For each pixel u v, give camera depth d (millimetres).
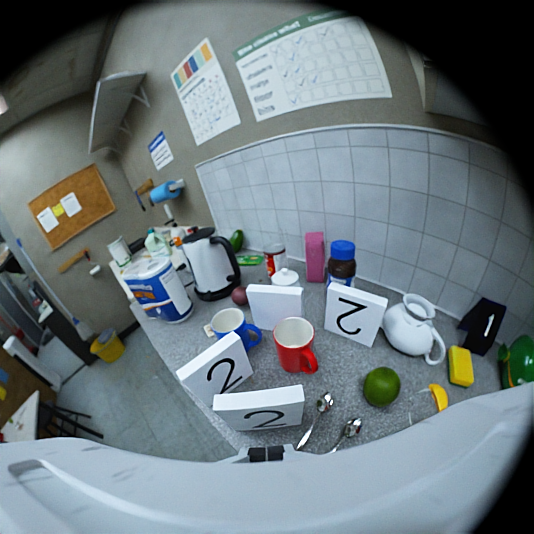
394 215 326
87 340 1917
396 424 227
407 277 387
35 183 931
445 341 273
